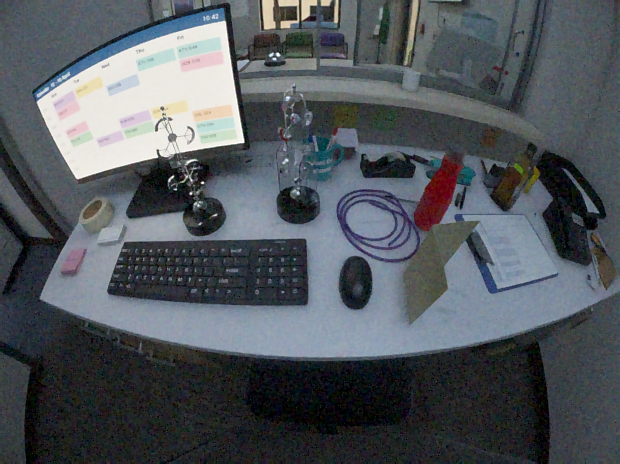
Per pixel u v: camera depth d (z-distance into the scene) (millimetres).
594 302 320
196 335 366
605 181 426
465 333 351
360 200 562
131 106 374
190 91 384
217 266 435
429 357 958
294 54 3449
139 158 476
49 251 1367
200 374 930
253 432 304
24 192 766
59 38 327
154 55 308
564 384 515
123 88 338
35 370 682
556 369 611
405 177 628
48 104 284
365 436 318
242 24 3247
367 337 364
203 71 358
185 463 147
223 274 424
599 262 395
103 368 871
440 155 721
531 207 566
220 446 218
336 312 395
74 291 400
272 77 621
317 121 713
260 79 611
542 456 389
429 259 325
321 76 618
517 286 395
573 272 397
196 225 489
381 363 567
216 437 267
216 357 764
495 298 388
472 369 883
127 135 422
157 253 448
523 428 590
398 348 348
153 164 498
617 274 348
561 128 540
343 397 516
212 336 366
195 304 403
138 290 398
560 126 535
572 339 566
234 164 678
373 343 357
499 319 358
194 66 346
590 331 461
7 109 426
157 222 537
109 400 765
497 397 756
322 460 198
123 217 553
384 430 762
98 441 590
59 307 368
